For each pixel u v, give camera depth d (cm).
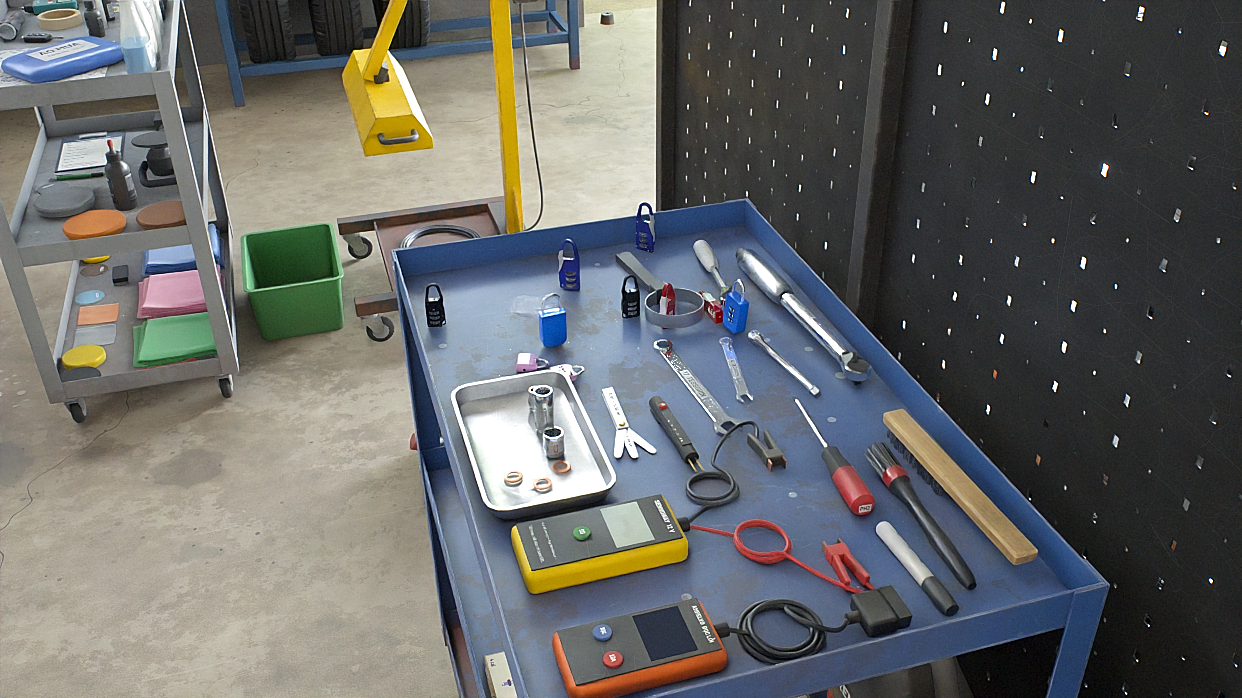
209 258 264.9
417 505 254.1
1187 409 105.1
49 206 273.5
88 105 466.8
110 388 274.5
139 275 323.7
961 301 139.3
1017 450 133.0
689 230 180.4
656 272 170.2
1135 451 113.0
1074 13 110.9
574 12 484.7
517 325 157.8
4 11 291.7
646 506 120.6
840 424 137.8
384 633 222.1
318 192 393.7
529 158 416.6
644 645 104.7
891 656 104.5
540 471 129.7
